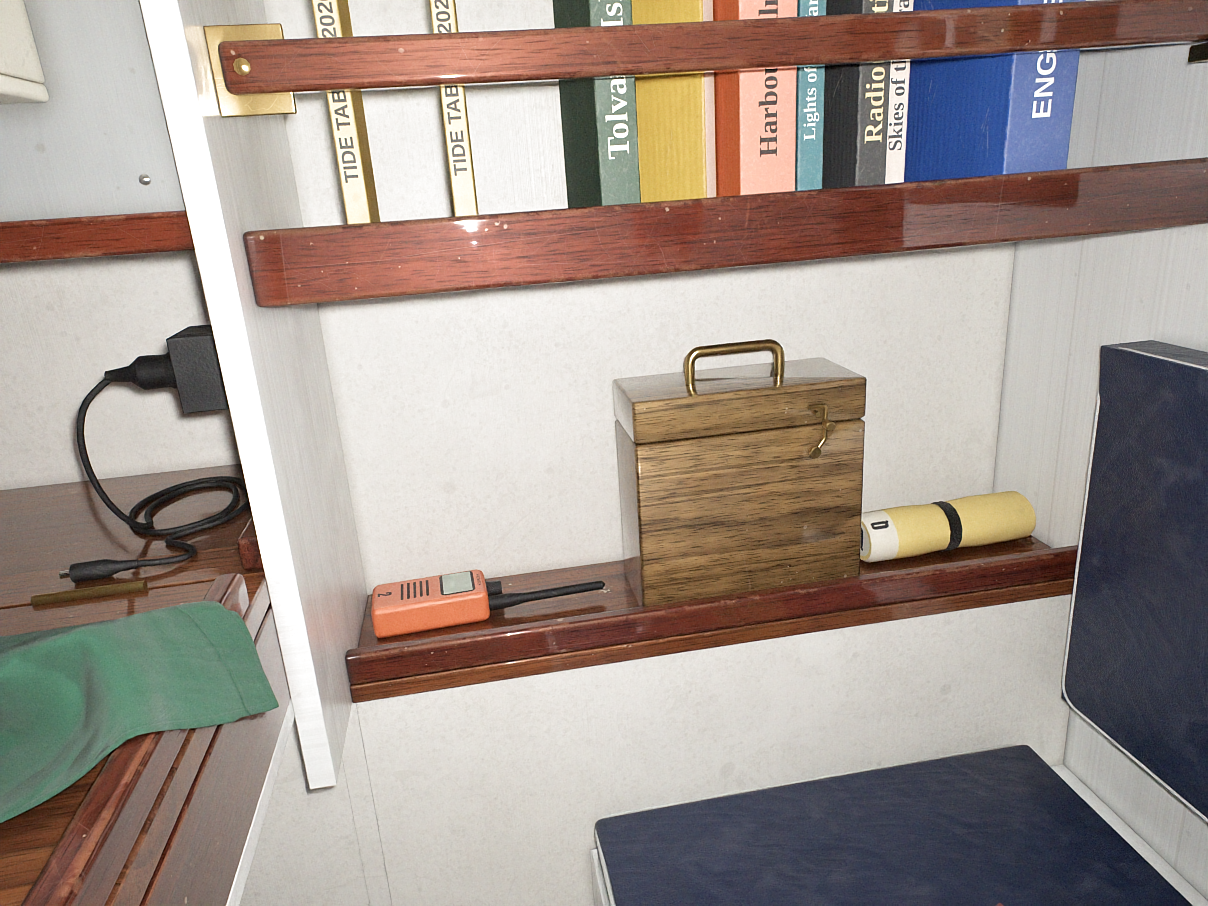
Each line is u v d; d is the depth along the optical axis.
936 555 0.899
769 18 0.556
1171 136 0.699
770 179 0.652
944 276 0.902
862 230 0.616
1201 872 0.760
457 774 0.799
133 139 0.507
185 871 0.394
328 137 0.759
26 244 0.507
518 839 0.834
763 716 0.840
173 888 0.379
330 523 0.736
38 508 0.748
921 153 0.753
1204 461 0.644
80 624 0.532
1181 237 0.700
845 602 0.797
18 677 0.396
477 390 0.853
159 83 0.483
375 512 0.873
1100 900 0.683
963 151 0.694
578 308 0.845
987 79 0.655
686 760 0.840
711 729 0.834
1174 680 0.696
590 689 0.796
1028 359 0.905
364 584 0.887
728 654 0.810
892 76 0.664
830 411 0.784
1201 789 0.686
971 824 0.766
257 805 0.512
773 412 0.774
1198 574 0.659
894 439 0.951
